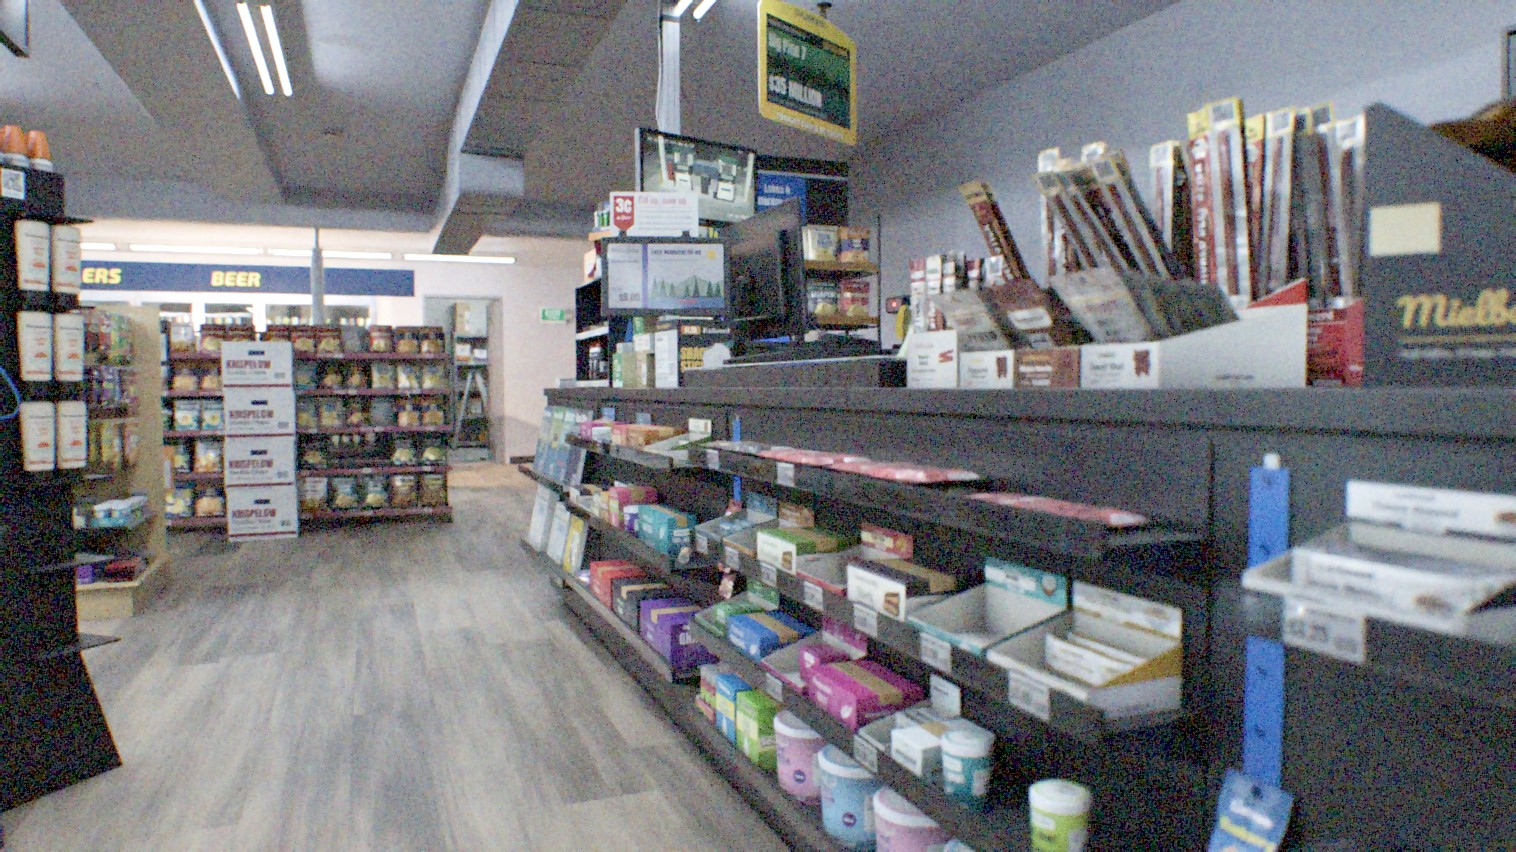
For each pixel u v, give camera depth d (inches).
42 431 85.08
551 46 132.21
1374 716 29.59
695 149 136.81
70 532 89.78
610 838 80.12
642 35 161.72
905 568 50.82
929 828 48.26
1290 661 32.59
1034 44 166.53
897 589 47.90
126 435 165.87
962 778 43.74
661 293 114.94
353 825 82.28
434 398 268.86
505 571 197.38
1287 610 26.73
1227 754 35.10
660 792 89.34
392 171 261.77
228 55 165.06
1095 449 41.18
